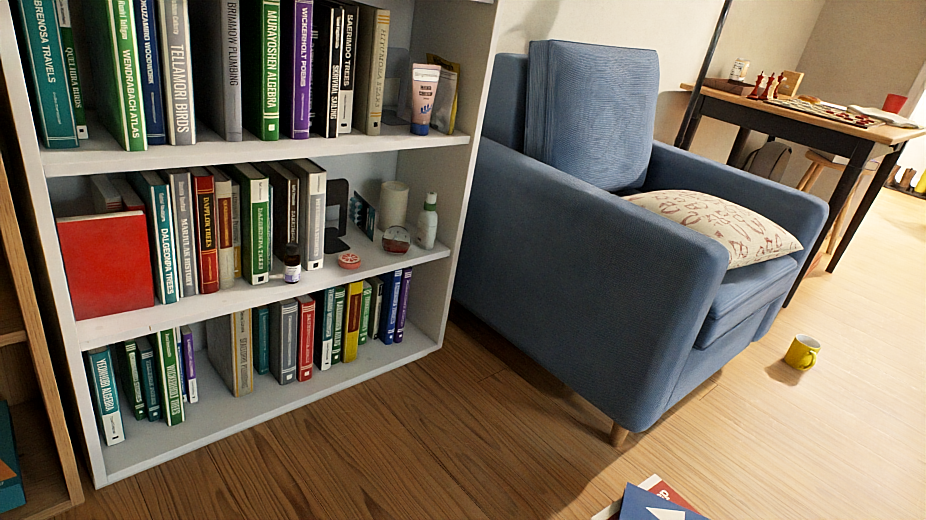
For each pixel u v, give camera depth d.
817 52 3.039
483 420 1.324
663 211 1.330
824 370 1.795
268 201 0.979
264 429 1.187
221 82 0.851
